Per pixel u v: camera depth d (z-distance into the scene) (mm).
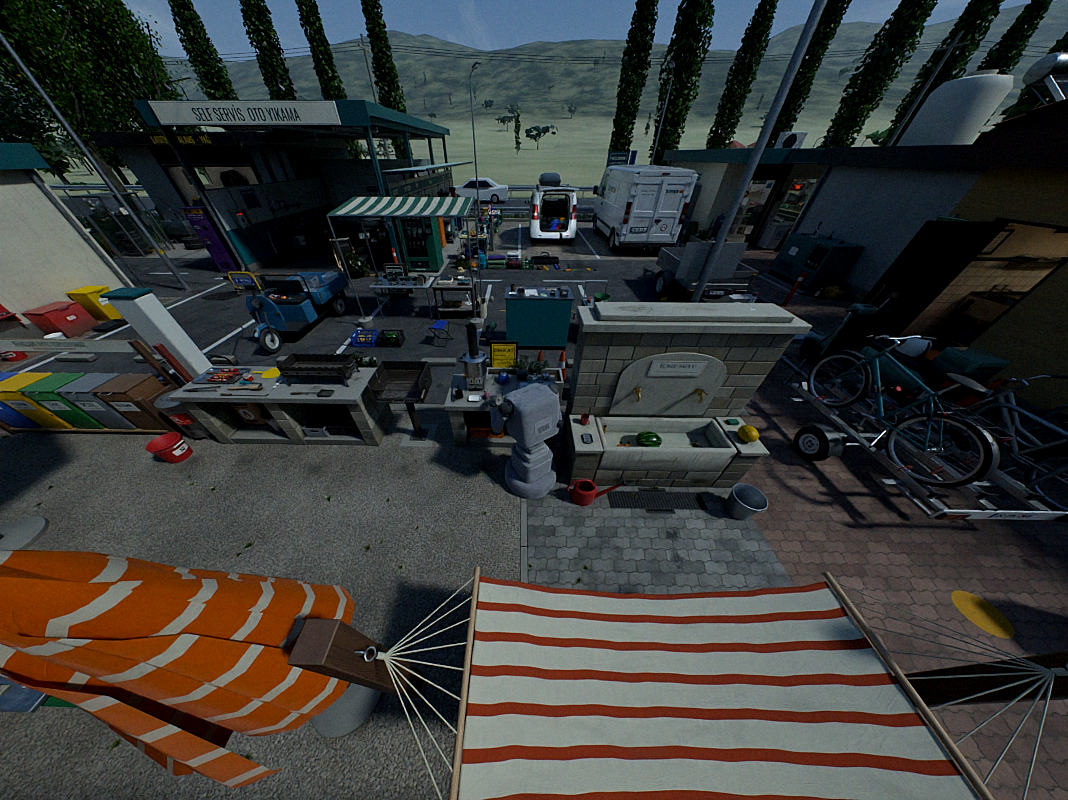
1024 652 2104
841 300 7177
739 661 1476
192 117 6247
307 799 1622
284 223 9981
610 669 1462
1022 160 3647
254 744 1772
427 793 1637
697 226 11424
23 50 8845
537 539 2717
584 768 1208
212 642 894
